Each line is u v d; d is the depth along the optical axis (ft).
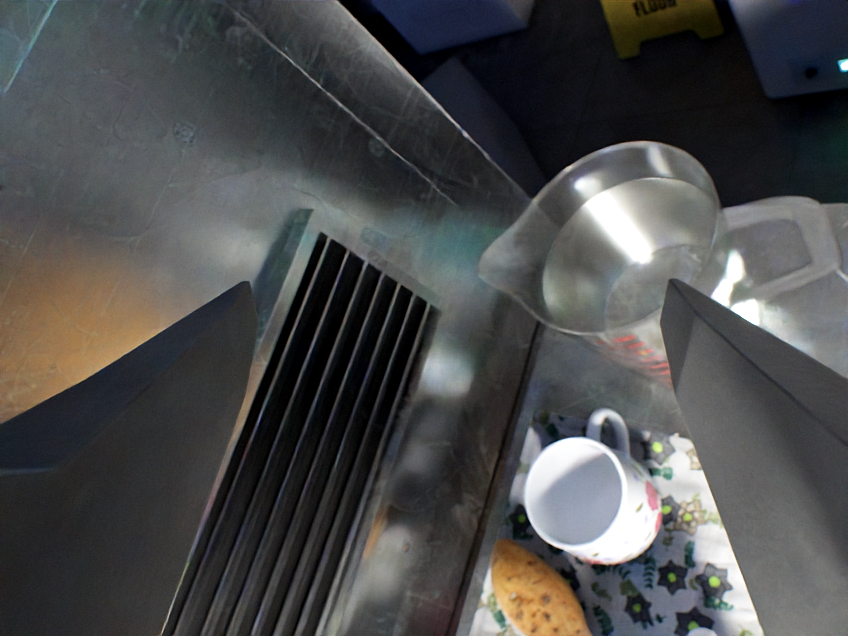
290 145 1.572
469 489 2.184
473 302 2.118
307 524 1.679
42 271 1.203
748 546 0.326
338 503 1.750
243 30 1.462
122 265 1.306
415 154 1.892
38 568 0.242
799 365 0.304
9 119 1.149
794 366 0.303
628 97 6.265
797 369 0.301
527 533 1.960
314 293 1.611
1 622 0.227
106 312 1.290
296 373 1.621
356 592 1.747
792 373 0.298
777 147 5.155
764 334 0.332
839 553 0.259
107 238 1.282
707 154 5.508
